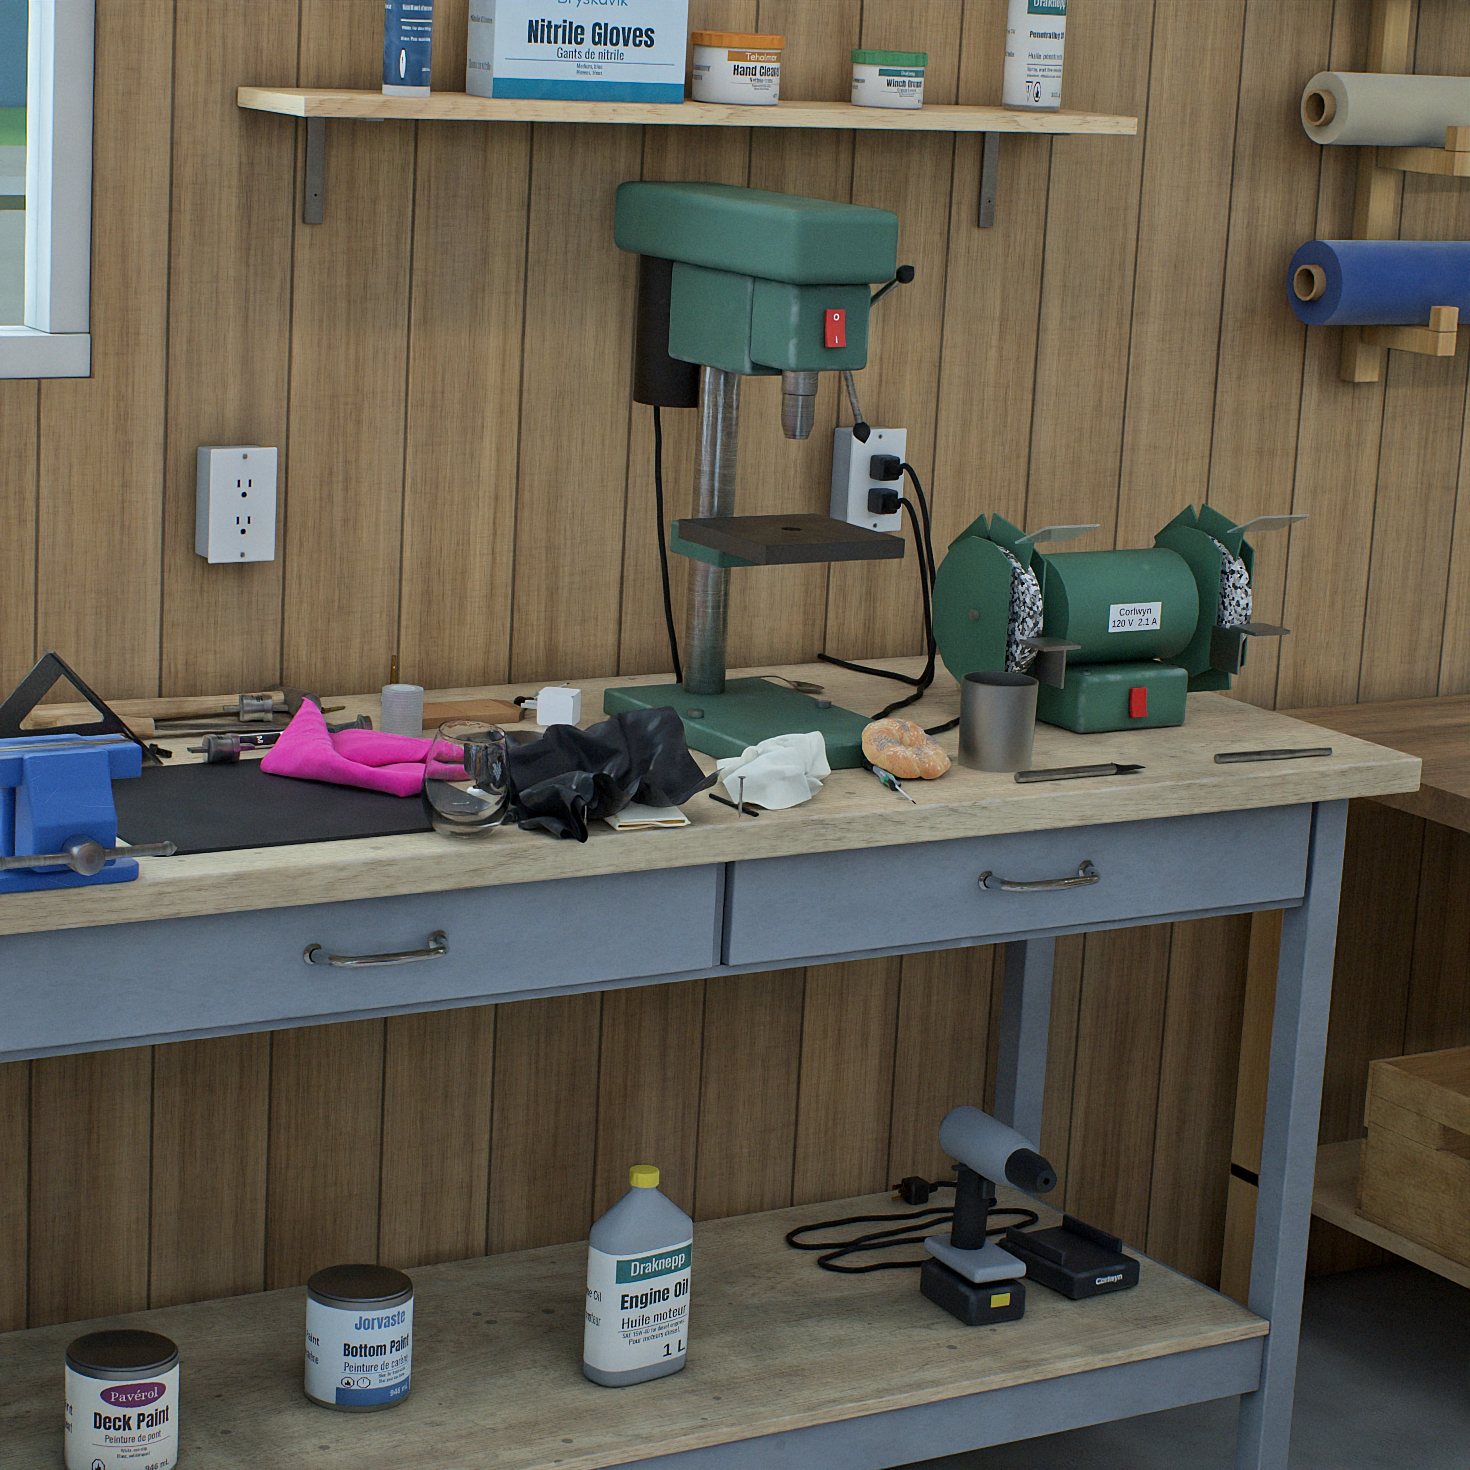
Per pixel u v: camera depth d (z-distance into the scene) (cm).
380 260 391.9
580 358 407.4
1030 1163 397.0
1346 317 449.7
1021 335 438.7
